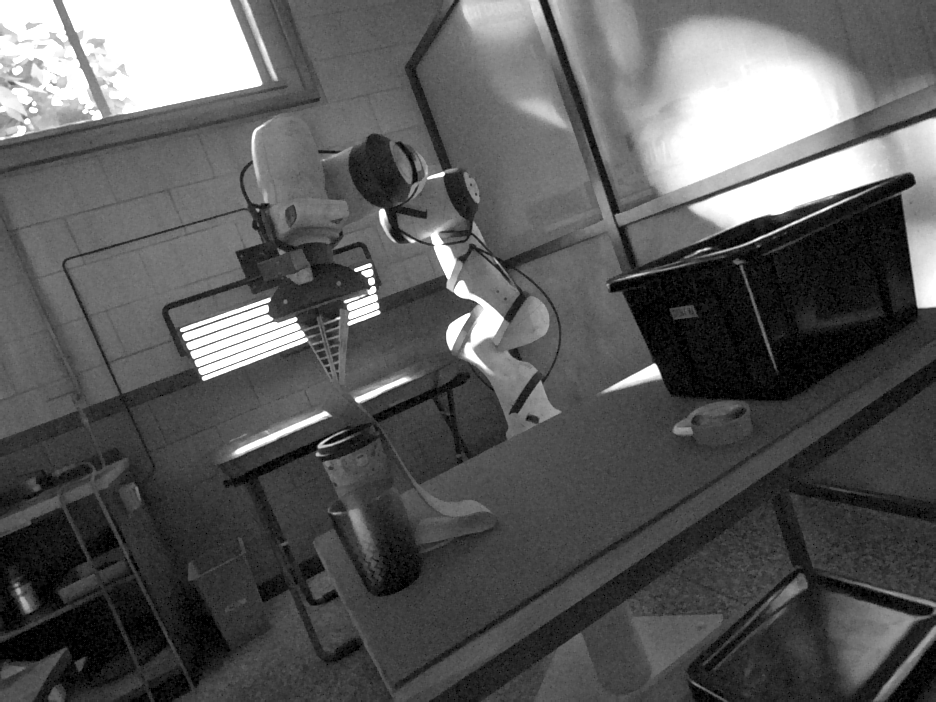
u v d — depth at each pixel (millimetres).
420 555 695
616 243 2200
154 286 2662
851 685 893
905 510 1585
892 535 1624
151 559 2287
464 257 1273
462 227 1256
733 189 1703
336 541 848
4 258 2443
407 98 3161
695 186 1791
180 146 2720
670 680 1082
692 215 1870
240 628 2439
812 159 1470
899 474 1584
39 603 2133
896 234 804
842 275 759
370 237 3058
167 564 2514
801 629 1038
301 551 2873
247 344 2667
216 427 2744
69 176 2543
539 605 521
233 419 2773
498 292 1295
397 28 3152
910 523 1644
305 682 1999
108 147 2591
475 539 681
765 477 660
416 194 1106
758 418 717
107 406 2573
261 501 2092
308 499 2894
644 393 995
